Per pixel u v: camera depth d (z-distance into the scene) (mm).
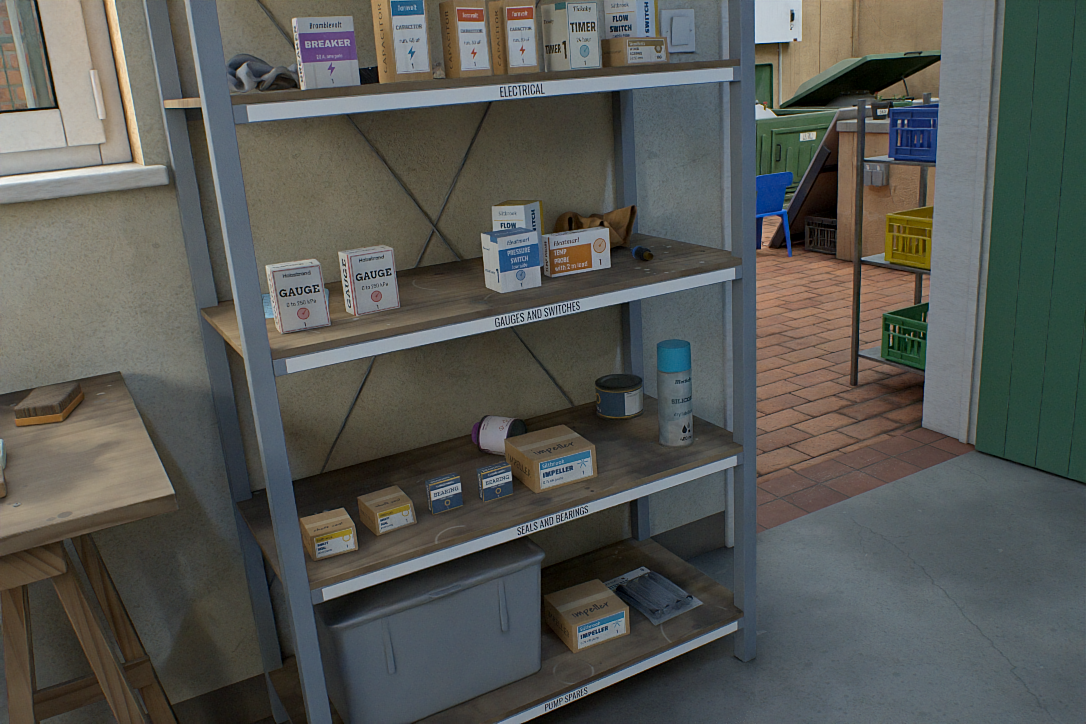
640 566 2064
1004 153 2516
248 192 1594
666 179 2021
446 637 1591
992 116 2570
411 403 1839
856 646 1927
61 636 1604
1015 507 2448
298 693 1709
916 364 3180
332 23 1331
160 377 1591
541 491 1627
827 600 2097
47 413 1293
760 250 5912
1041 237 2484
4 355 1463
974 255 2698
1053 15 2328
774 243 5921
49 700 1469
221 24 1513
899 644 1922
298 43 1317
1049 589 2072
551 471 1627
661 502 2225
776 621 2033
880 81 8580
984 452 2791
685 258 1685
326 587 1394
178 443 1631
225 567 1724
